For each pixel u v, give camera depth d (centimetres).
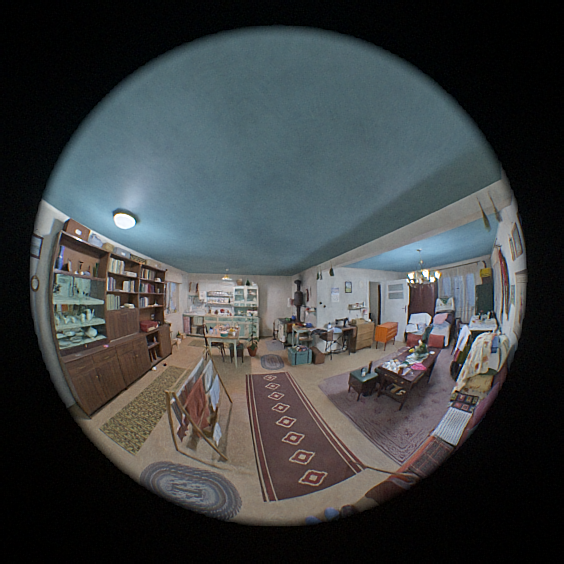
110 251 110.0
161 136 31.4
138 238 143.2
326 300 359.1
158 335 222.1
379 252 173.2
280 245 216.2
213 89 17.6
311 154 59.1
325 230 158.6
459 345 77.2
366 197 89.2
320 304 354.5
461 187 28.8
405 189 66.1
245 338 475.4
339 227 147.8
